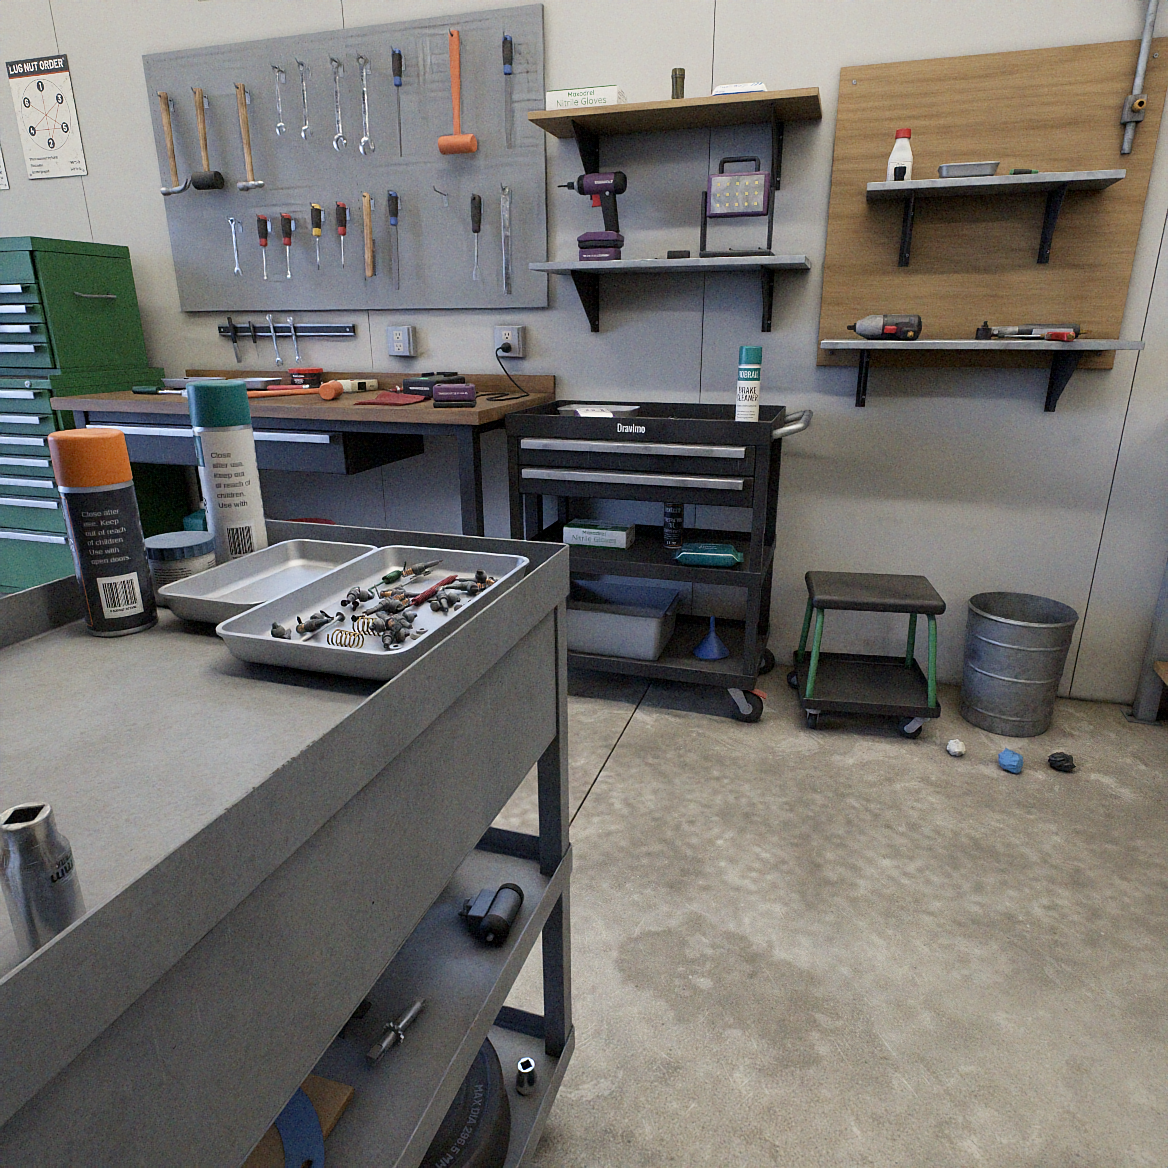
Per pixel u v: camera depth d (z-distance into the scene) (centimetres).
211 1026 44.6
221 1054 45.6
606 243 238.5
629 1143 117.5
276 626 73.5
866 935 157.2
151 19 280.7
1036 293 223.0
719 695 258.7
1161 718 242.4
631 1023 137.6
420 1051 80.3
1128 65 202.4
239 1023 46.8
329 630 78.4
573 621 253.7
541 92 246.7
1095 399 227.8
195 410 90.4
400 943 64.9
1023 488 240.4
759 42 227.0
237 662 74.1
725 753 223.8
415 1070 78.3
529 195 257.0
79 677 71.1
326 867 53.9
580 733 235.1
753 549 220.8
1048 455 235.7
